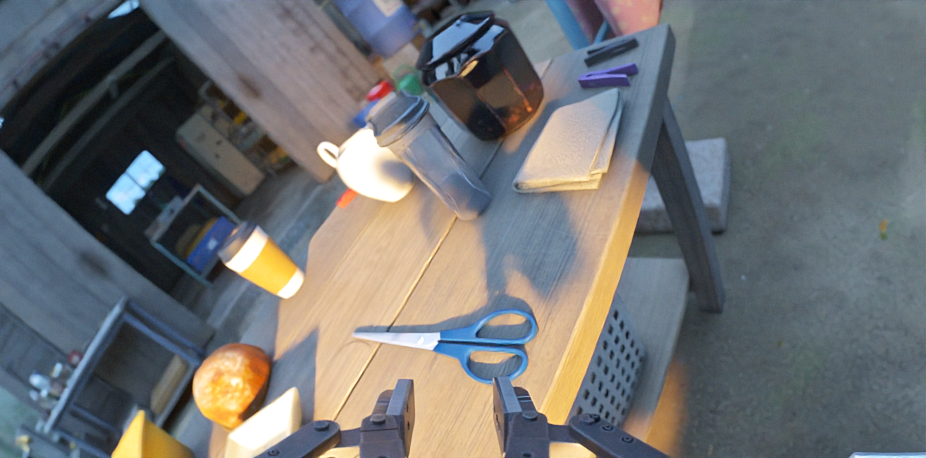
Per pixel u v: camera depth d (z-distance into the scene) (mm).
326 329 365
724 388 541
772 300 573
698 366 597
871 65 649
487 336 236
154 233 3572
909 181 466
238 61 2564
